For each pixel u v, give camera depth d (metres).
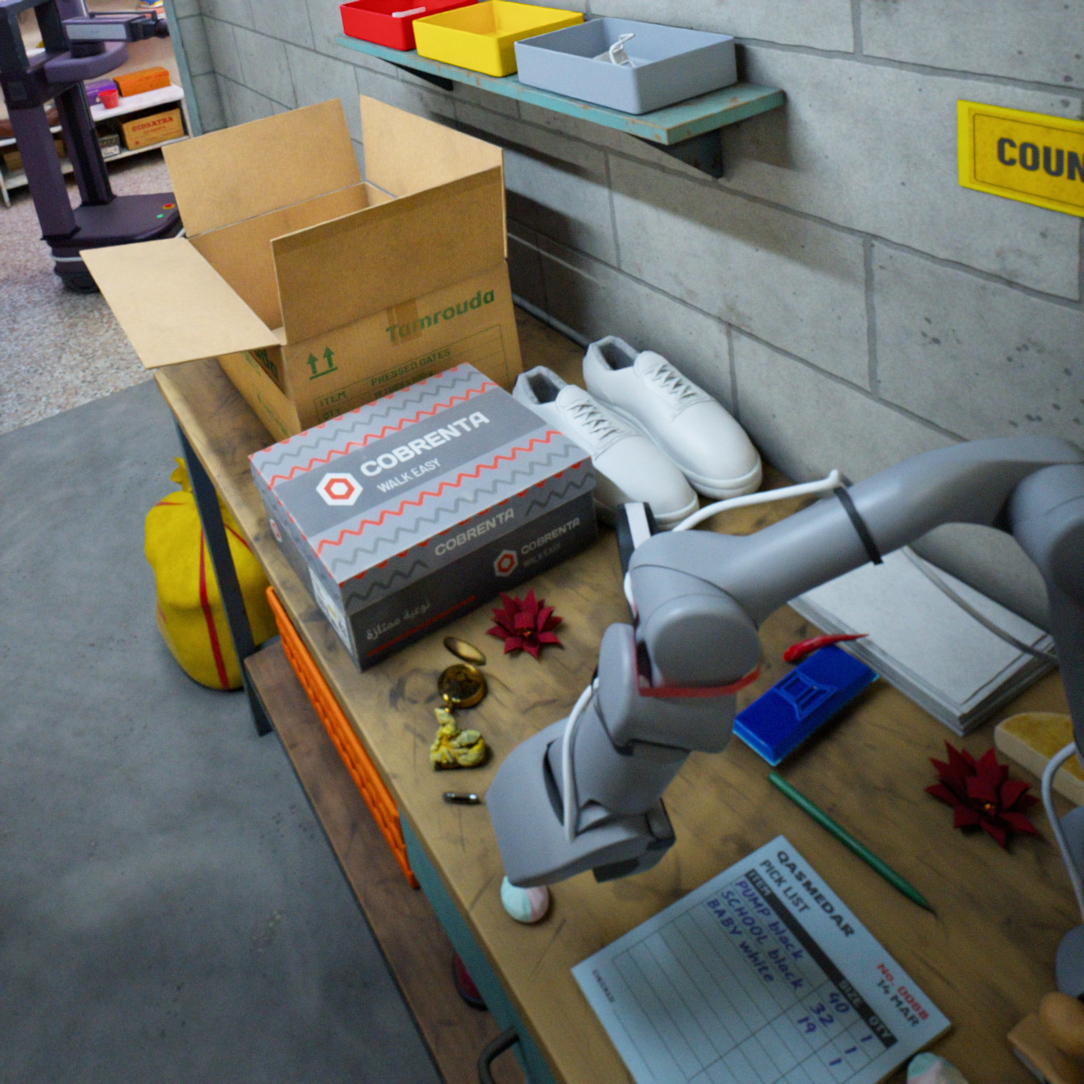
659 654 0.579
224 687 1.975
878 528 0.561
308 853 1.657
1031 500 0.555
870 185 0.994
